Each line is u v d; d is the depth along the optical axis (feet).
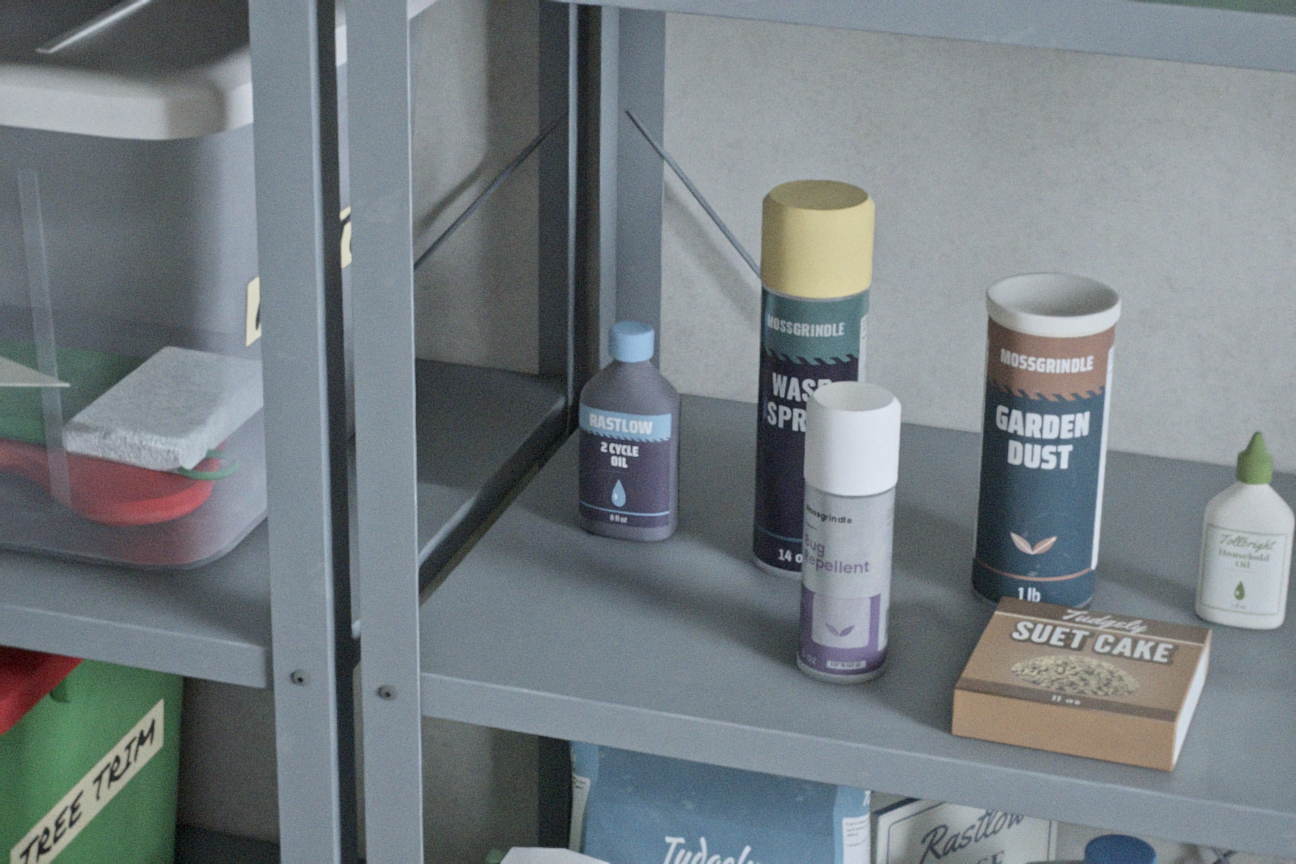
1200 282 6.455
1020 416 5.677
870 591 5.494
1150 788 5.209
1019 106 6.432
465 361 7.074
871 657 5.553
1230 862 6.950
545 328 6.914
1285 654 5.690
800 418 5.828
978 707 5.335
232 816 7.780
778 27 6.532
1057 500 5.728
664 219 6.783
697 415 6.737
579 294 6.807
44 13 5.914
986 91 6.442
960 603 5.873
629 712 5.460
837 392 5.439
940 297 6.650
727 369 6.874
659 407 5.994
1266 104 6.268
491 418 6.703
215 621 5.750
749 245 6.743
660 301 6.800
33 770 6.564
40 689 6.366
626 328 5.997
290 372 5.400
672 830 6.206
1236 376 6.509
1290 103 6.251
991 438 5.747
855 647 5.529
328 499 5.501
